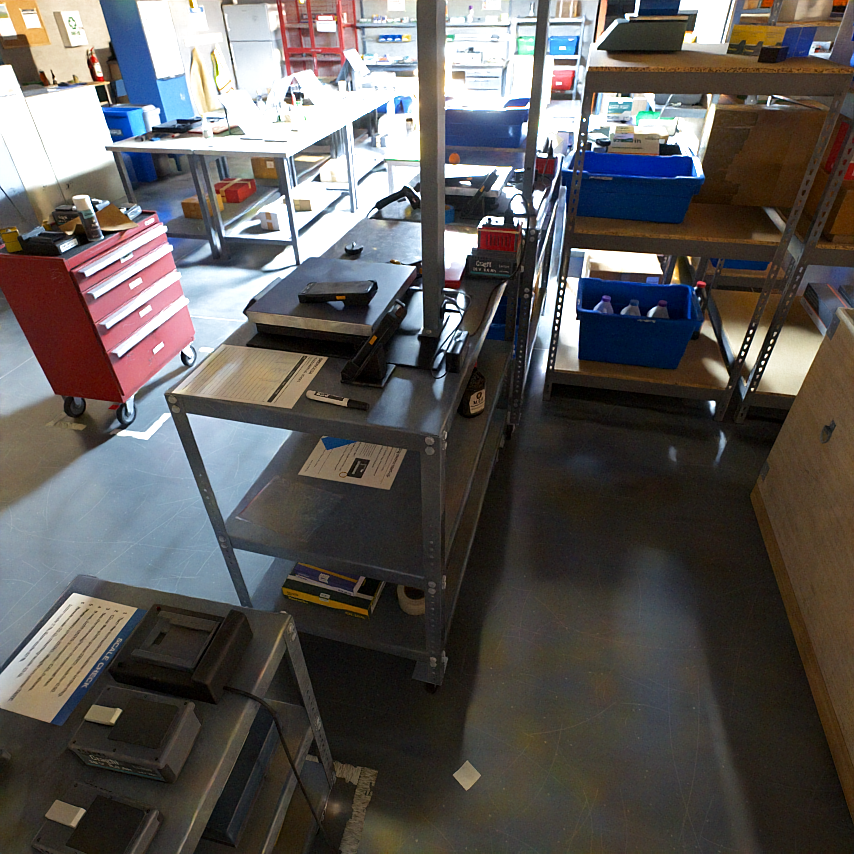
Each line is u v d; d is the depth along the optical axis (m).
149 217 2.842
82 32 8.962
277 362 1.305
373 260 1.797
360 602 1.645
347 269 1.519
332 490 1.612
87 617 1.039
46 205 5.383
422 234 1.256
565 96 9.045
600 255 3.374
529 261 2.165
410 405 1.162
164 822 0.780
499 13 8.582
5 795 0.809
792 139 2.521
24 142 5.087
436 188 1.188
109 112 6.321
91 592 1.083
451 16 8.734
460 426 1.840
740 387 2.860
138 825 0.736
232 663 0.937
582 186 2.535
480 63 8.477
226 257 4.739
